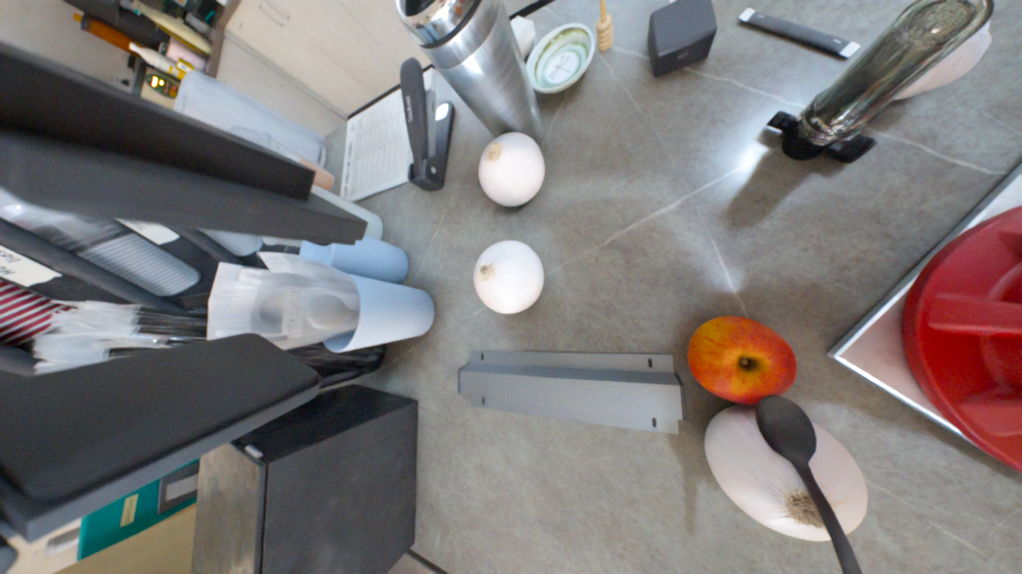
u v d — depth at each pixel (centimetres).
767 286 19.6
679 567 20.4
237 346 6.0
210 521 23.0
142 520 48.5
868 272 17.1
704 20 20.8
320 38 148.9
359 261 30.4
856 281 17.4
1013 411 12.3
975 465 14.3
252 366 5.7
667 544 21.0
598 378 22.9
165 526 42.9
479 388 28.0
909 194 16.5
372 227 43.0
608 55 27.3
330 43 152.1
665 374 21.8
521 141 24.0
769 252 19.8
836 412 17.2
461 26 16.1
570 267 27.2
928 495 15.0
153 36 142.1
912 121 16.7
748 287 20.2
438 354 34.4
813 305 18.3
